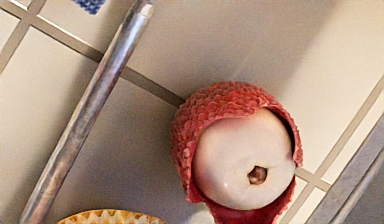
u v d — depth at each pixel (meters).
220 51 0.245
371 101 0.266
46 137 0.239
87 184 0.248
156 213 0.258
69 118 0.239
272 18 0.245
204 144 0.217
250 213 0.232
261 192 0.216
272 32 0.247
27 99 0.233
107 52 0.225
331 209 0.276
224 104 0.219
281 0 0.244
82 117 0.227
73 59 0.233
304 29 0.250
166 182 0.255
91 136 0.243
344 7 0.251
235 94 0.223
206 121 0.217
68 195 0.247
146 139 0.248
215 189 0.216
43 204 0.232
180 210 0.260
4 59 0.227
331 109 0.263
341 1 0.250
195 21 0.239
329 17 0.251
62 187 0.246
